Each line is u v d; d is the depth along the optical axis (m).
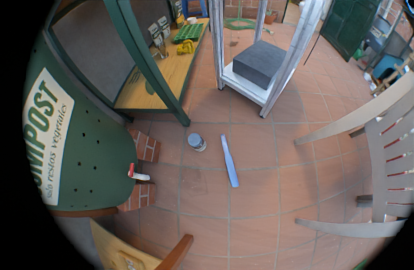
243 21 1.499
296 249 0.295
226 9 1.451
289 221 0.404
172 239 0.340
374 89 0.813
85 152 0.125
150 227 0.355
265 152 0.605
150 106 0.526
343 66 1.100
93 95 0.382
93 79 0.369
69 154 0.077
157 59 0.723
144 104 0.531
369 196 0.280
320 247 0.259
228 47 1.084
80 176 0.092
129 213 0.371
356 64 1.215
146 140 0.473
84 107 0.154
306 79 0.895
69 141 0.085
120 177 0.226
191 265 0.252
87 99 0.182
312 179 0.513
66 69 0.171
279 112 0.727
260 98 0.607
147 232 0.332
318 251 0.243
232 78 0.660
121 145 0.273
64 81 0.086
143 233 0.321
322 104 0.769
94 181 0.129
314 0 0.158
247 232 0.389
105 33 0.366
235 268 0.256
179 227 0.387
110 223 0.271
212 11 0.364
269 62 0.591
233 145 0.624
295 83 0.862
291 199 0.469
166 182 0.507
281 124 0.686
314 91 0.832
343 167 0.522
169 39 0.875
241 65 0.601
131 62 0.685
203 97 0.775
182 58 0.712
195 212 0.441
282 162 0.574
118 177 0.218
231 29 1.309
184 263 0.254
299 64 0.996
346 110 0.747
